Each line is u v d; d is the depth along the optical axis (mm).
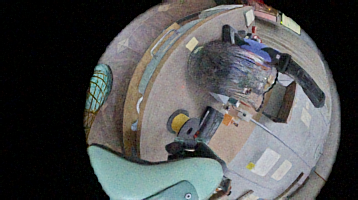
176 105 162
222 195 493
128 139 449
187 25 105
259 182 568
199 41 95
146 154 134
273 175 514
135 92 380
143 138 114
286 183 416
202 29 73
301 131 422
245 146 648
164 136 174
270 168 540
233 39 113
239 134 669
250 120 637
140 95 439
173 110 161
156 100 110
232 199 656
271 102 563
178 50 83
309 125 364
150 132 127
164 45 129
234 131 684
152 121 122
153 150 154
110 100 231
